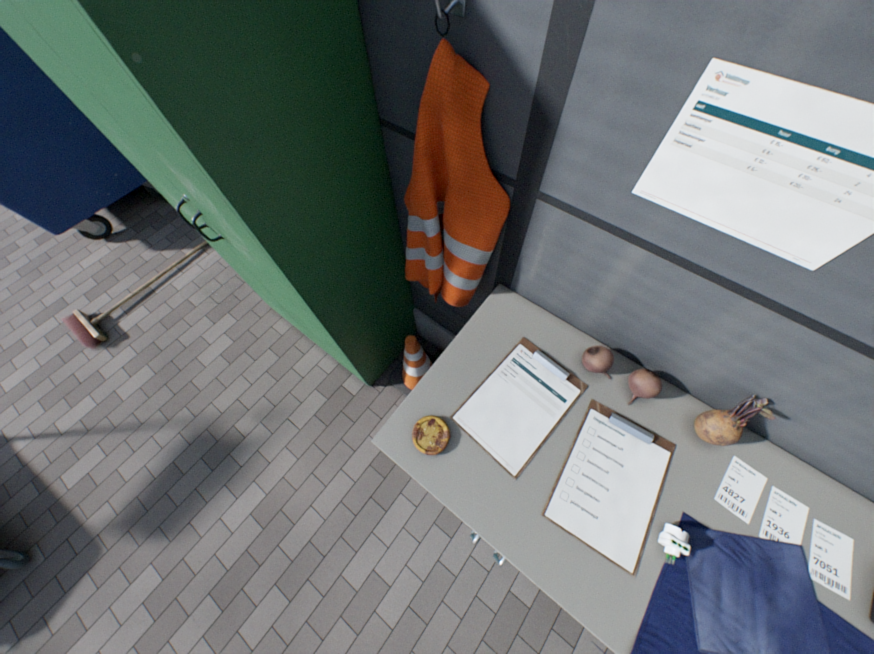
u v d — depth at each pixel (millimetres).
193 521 1606
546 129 616
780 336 624
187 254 2340
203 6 486
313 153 770
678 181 539
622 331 891
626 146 552
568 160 634
